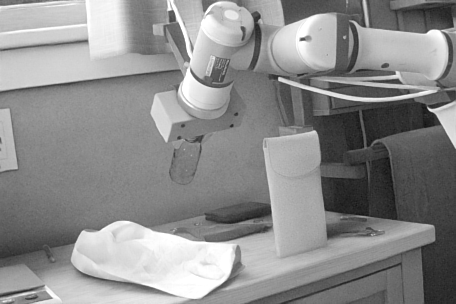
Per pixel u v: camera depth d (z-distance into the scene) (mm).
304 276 929
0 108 1233
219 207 1468
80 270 1003
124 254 977
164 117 932
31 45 1229
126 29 1197
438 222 1317
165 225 1356
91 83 1321
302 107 1341
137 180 1374
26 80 1240
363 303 1018
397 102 1402
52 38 1243
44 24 1349
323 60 752
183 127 931
